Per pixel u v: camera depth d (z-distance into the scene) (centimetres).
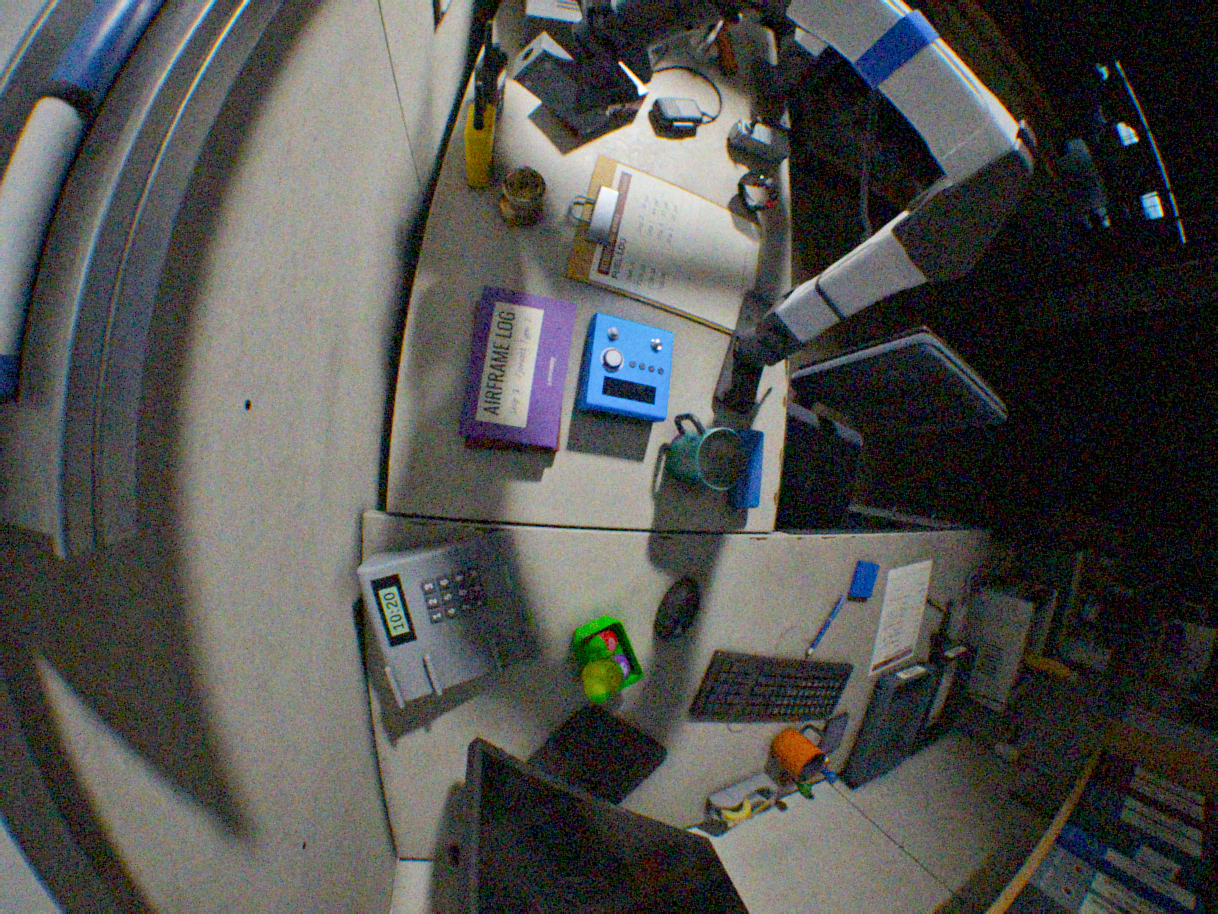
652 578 58.1
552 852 31.4
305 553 30.7
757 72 58.6
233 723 16.9
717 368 59.5
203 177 11.6
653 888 34.2
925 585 81.5
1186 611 66.3
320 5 13.4
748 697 63.6
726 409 60.3
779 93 57.7
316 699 30.6
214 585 17.2
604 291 53.7
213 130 10.9
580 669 55.6
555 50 28.1
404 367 46.6
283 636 25.6
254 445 21.8
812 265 155.6
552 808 38.2
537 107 48.8
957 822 54.7
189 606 14.6
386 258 43.6
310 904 18.7
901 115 182.5
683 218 56.1
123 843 5.7
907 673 78.2
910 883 43.3
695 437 50.8
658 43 24.9
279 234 20.0
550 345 48.4
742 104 59.4
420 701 48.7
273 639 23.9
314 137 20.0
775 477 63.8
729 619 62.8
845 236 162.2
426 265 46.4
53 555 6.5
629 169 53.1
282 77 13.9
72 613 7.0
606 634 51.4
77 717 6.0
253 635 21.1
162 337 11.9
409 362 46.7
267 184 16.9
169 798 9.5
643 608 57.9
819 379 76.4
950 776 70.6
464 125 46.0
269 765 19.9
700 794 64.5
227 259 15.5
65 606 6.7
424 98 39.3
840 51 17.6
